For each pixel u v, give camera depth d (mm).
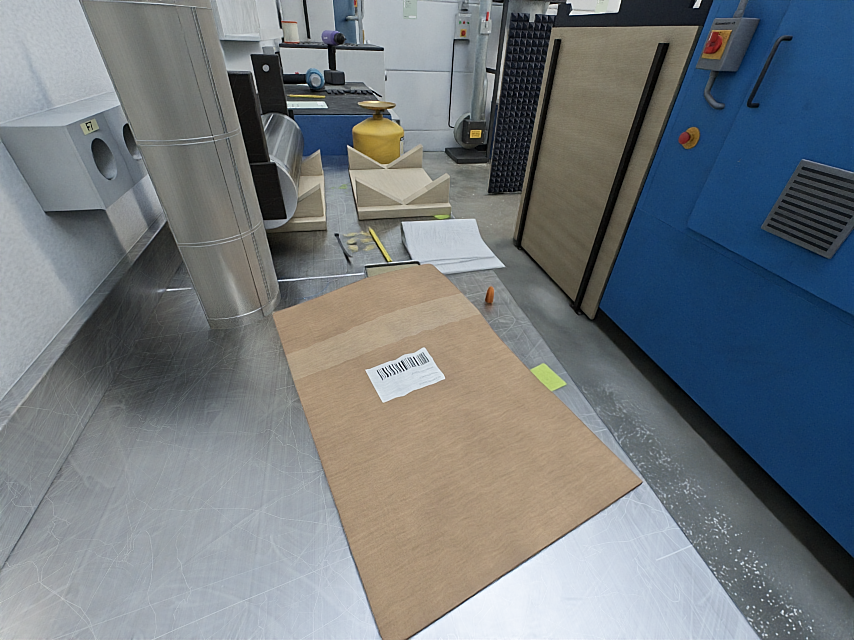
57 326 364
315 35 2860
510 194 3676
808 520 1221
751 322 1221
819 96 976
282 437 360
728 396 1325
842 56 924
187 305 523
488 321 519
